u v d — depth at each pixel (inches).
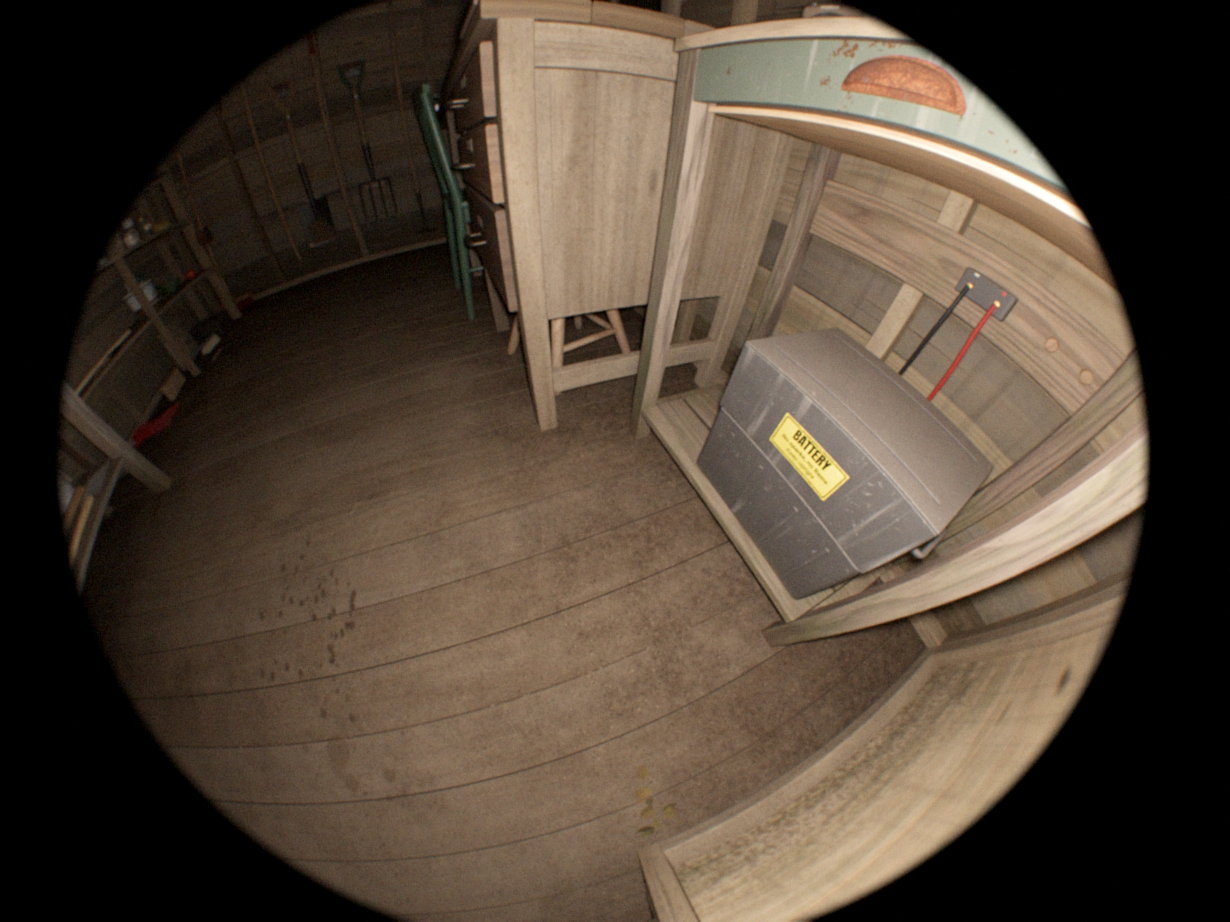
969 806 4.50
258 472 27.71
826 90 5.66
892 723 14.53
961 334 14.08
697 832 11.97
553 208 17.70
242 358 42.04
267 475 27.57
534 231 17.47
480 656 19.72
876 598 11.52
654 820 13.16
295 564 22.22
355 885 7.27
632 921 8.02
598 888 9.86
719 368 35.70
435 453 30.40
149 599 16.48
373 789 12.76
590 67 10.58
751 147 17.39
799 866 6.84
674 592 23.19
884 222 13.90
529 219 16.75
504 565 24.09
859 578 19.82
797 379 14.02
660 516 27.18
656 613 22.19
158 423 30.02
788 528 17.18
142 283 25.96
